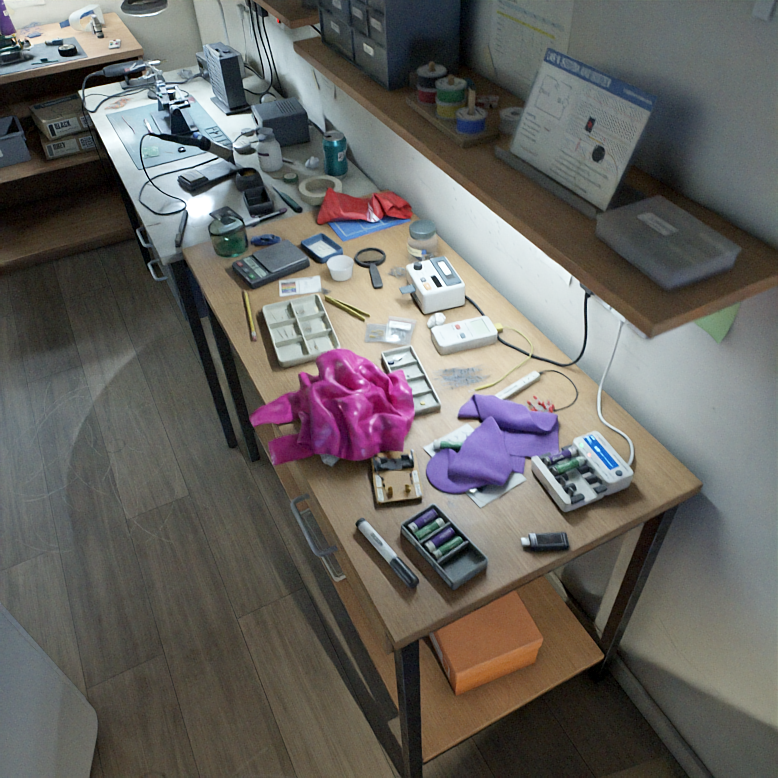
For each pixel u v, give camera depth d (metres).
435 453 1.151
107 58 2.553
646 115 0.844
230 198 1.832
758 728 1.218
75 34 2.729
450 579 0.964
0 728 1.191
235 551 1.919
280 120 1.971
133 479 2.116
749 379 0.956
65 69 2.512
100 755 1.554
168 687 1.657
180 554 1.919
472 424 1.196
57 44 2.634
